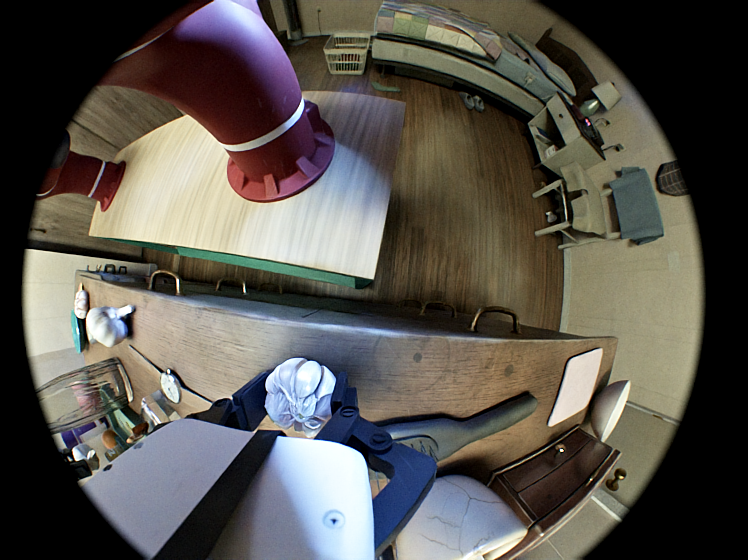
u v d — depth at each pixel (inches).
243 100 3.75
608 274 23.41
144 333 4.75
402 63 28.99
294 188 9.06
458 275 38.07
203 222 9.24
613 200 18.01
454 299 38.14
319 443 2.00
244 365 4.97
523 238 38.66
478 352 5.24
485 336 5.59
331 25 28.83
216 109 3.53
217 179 9.20
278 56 2.99
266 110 4.68
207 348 4.91
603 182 19.63
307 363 4.48
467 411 5.28
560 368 5.46
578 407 5.35
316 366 4.49
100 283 4.48
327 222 9.56
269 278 36.59
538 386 5.41
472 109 37.49
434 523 2.90
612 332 21.06
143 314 4.74
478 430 4.61
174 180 8.98
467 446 5.33
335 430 2.55
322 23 27.12
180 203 9.09
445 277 37.96
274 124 5.53
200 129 8.91
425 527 2.90
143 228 8.91
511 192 38.33
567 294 37.92
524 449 5.52
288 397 3.87
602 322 24.76
